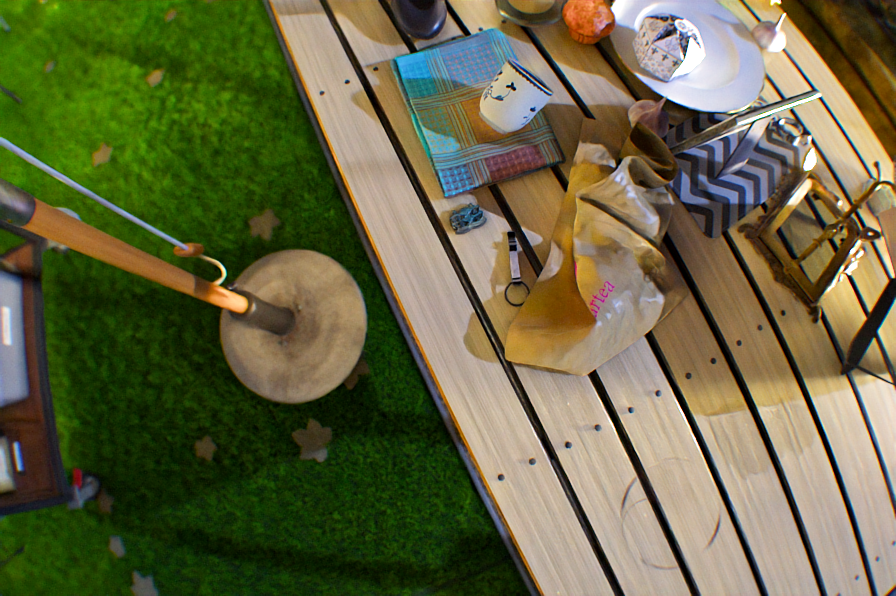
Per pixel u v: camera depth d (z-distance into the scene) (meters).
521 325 0.507
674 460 0.484
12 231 1.106
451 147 0.570
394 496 1.191
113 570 1.131
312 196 1.399
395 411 1.244
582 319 0.521
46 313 1.345
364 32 0.633
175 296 1.340
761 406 0.492
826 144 0.573
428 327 0.530
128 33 1.626
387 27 0.634
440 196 0.566
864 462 0.464
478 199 0.564
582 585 0.455
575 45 0.616
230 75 1.517
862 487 0.457
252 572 1.138
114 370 1.291
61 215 0.437
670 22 0.537
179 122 1.486
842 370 0.482
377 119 0.596
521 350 0.493
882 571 0.423
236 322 1.208
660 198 0.543
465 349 0.523
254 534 1.169
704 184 0.556
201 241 1.376
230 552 1.151
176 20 1.628
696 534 0.462
